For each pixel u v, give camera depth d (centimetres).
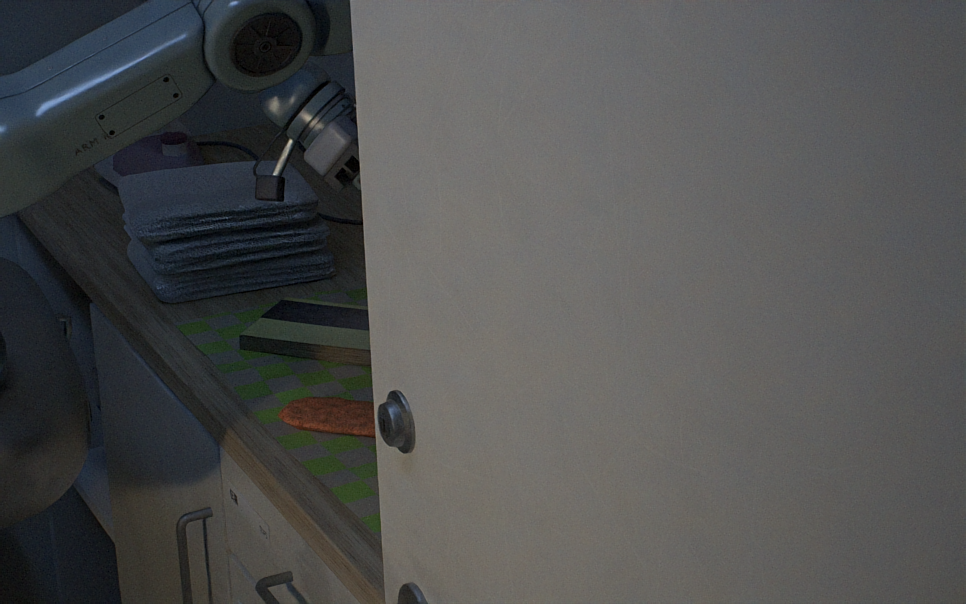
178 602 236.6
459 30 124.2
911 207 87.5
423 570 145.8
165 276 236.6
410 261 137.6
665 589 113.7
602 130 110.5
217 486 213.9
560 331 119.5
